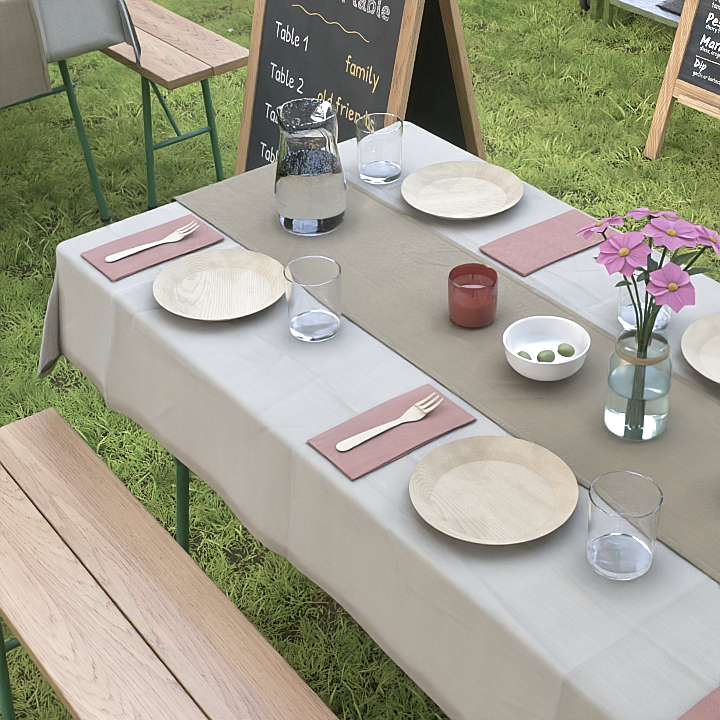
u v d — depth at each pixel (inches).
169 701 71.27
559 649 57.46
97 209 153.38
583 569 61.31
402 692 94.98
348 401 72.09
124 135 166.25
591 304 79.12
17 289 138.91
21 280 141.40
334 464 67.72
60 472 86.87
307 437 69.72
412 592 63.89
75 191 156.92
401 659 66.07
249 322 78.54
